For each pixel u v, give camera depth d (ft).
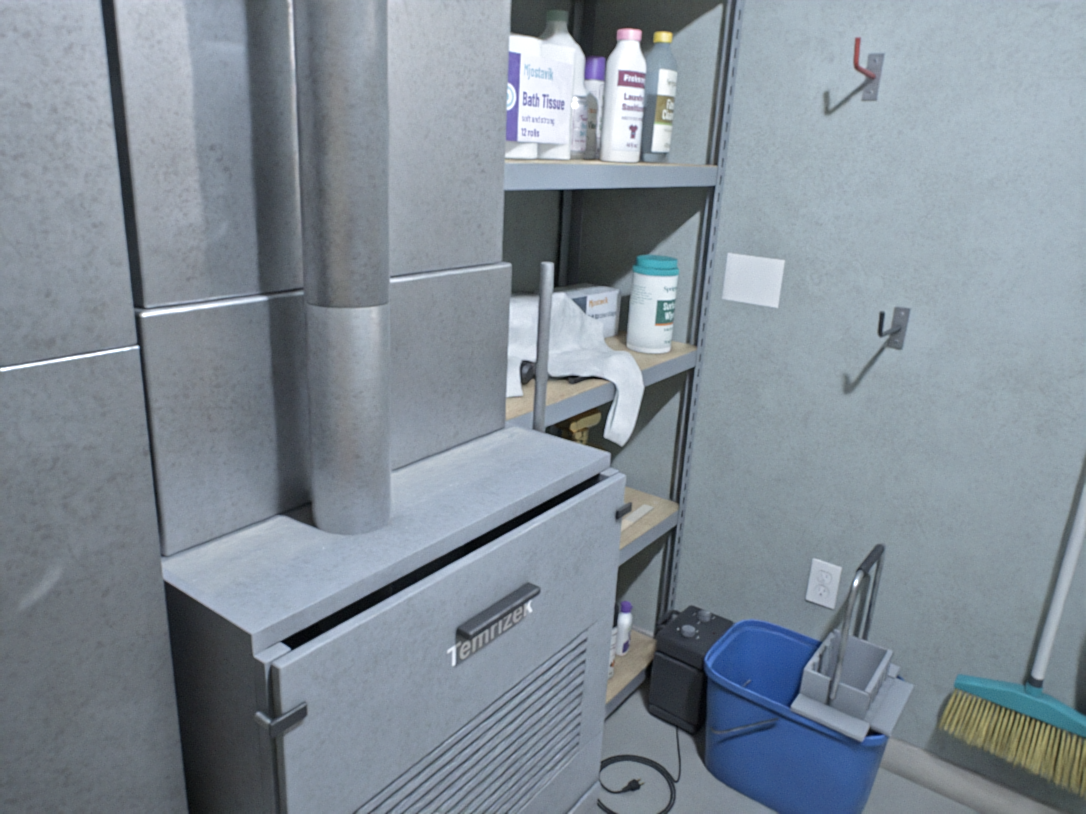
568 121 4.975
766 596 6.782
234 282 2.464
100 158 1.735
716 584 7.047
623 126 5.215
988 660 5.827
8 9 1.542
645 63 5.244
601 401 5.355
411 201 2.977
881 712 5.574
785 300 6.130
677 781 6.182
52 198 1.677
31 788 1.926
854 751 5.467
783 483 6.467
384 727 2.495
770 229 6.078
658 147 5.765
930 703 6.150
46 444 1.777
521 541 2.890
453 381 3.346
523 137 4.617
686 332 6.683
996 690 5.544
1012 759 5.578
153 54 2.123
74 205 1.714
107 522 1.930
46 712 1.914
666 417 6.975
